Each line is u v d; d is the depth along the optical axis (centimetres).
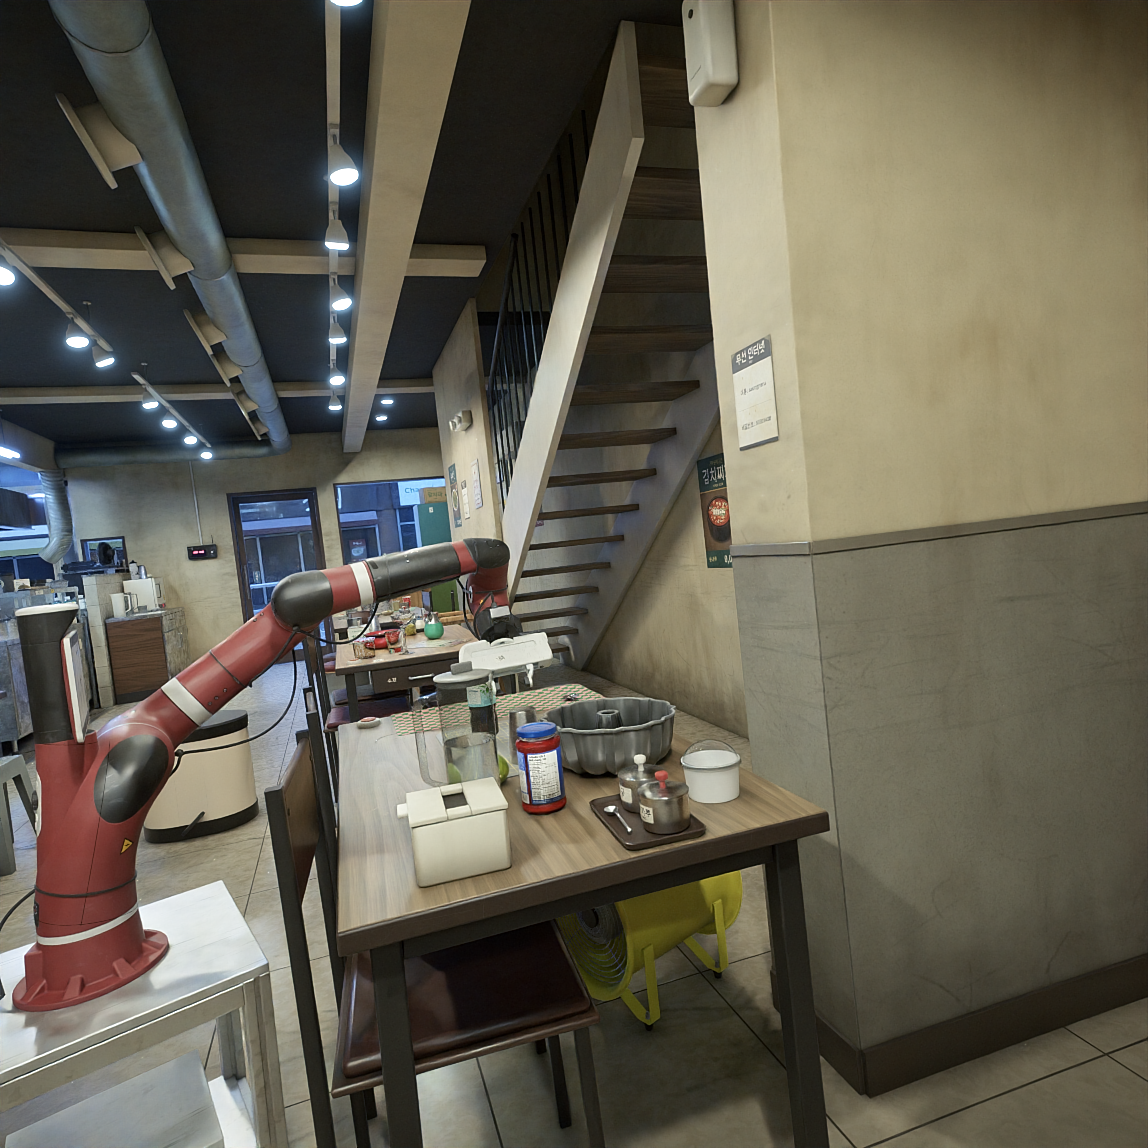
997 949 161.2
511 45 248.6
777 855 112.5
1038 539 162.8
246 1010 120.6
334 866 155.5
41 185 307.5
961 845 157.9
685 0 153.4
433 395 769.5
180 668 809.2
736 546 170.9
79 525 842.9
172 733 144.6
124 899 125.3
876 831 151.3
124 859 124.3
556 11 235.6
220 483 885.2
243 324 415.7
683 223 399.0
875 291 149.0
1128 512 170.0
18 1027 113.5
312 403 750.4
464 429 546.1
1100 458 168.1
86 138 227.2
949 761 156.6
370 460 936.8
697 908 186.1
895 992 153.3
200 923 138.8
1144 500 172.3
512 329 564.7
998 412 159.2
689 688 457.3
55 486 787.2
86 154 288.5
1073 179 163.7
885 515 151.0
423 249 394.1
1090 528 167.2
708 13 148.1
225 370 492.7
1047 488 163.7
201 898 149.3
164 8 220.4
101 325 472.7
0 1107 103.9
